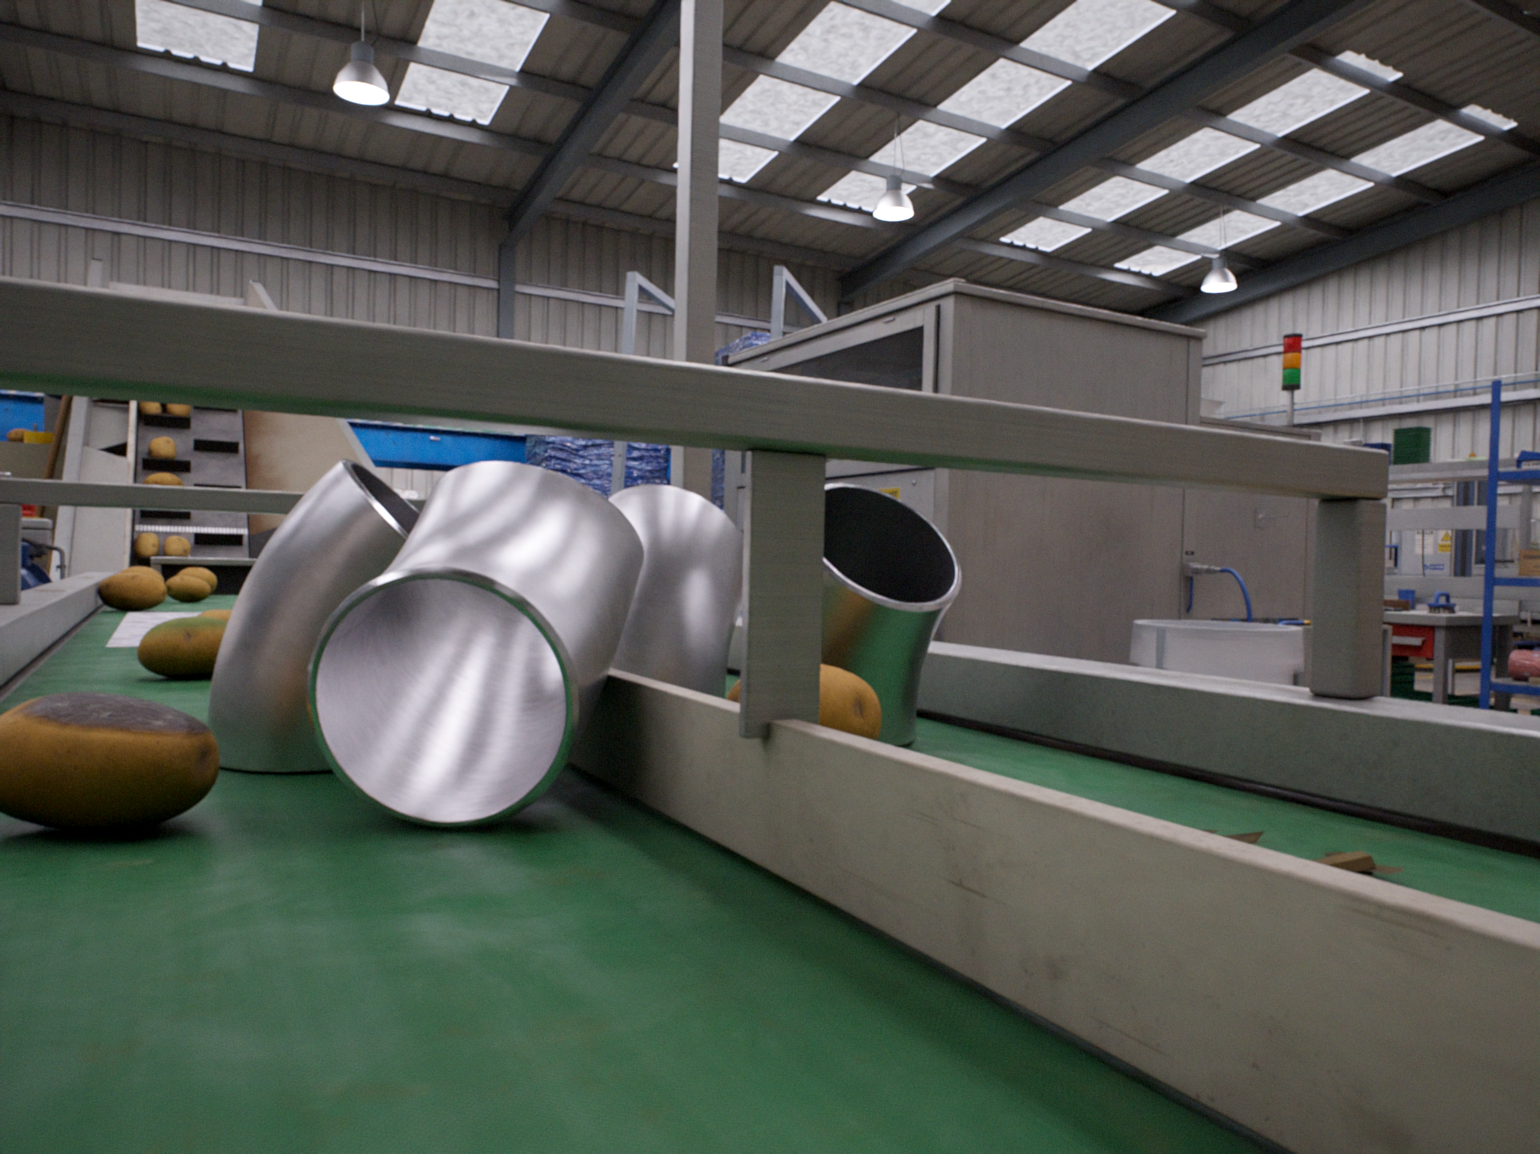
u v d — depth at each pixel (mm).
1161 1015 223
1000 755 631
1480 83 11949
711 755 409
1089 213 15112
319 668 415
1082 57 11191
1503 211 14180
